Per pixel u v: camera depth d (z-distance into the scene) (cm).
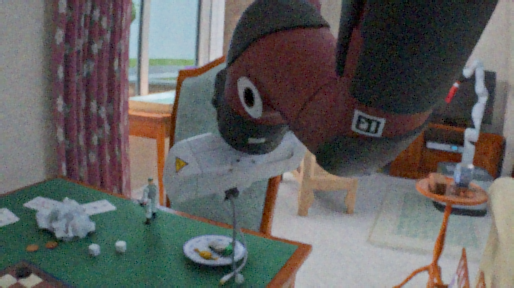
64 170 114.5
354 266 197.7
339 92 23.9
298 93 30.6
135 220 79.4
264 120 40.1
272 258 67.8
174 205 128.4
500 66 331.6
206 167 45.0
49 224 71.4
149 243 70.1
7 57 96.8
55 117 110.0
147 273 60.0
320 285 179.7
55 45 104.6
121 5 126.7
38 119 112.8
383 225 248.8
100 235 71.1
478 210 259.9
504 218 116.6
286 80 31.4
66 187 94.6
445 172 271.6
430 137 382.1
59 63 105.8
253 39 33.4
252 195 115.9
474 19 15.1
